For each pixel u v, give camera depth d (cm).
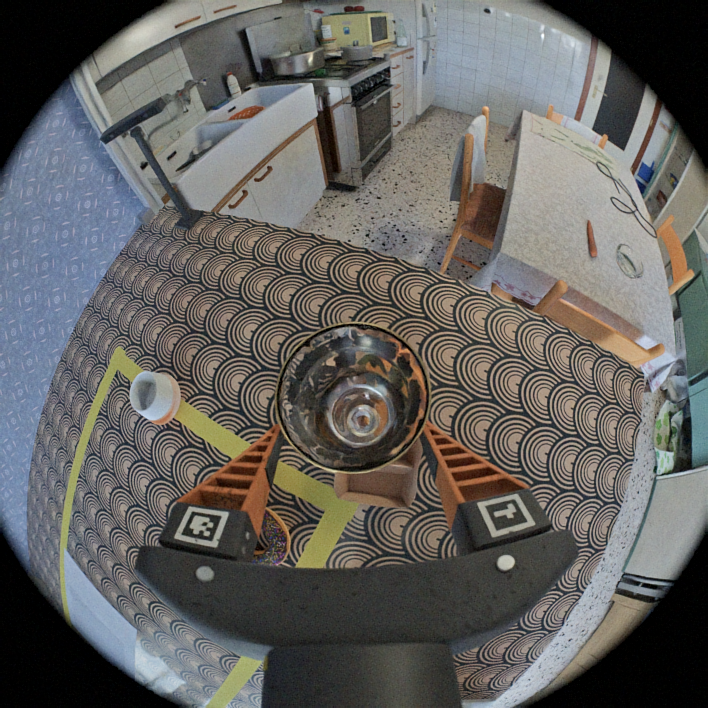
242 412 44.8
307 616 5.3
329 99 120.0
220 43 77.2
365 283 51.4
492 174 187.2
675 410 98.8
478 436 40.6
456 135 211.3
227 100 106.8
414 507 37.8
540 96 164.5
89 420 46.1
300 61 101.9
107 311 56.2
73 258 49.1
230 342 49.5
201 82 81.3
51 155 26.8
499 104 200.6
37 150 21.3
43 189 30.2
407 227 169.3
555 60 113.9
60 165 31.5
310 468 41.0
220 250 57.9
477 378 43.8
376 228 170.6
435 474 13.2
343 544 36.5
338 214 177.6
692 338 81.6
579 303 63.8
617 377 40.8
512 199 73.4
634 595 59.1
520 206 72.3
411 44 140.8
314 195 167.4
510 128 117.2
